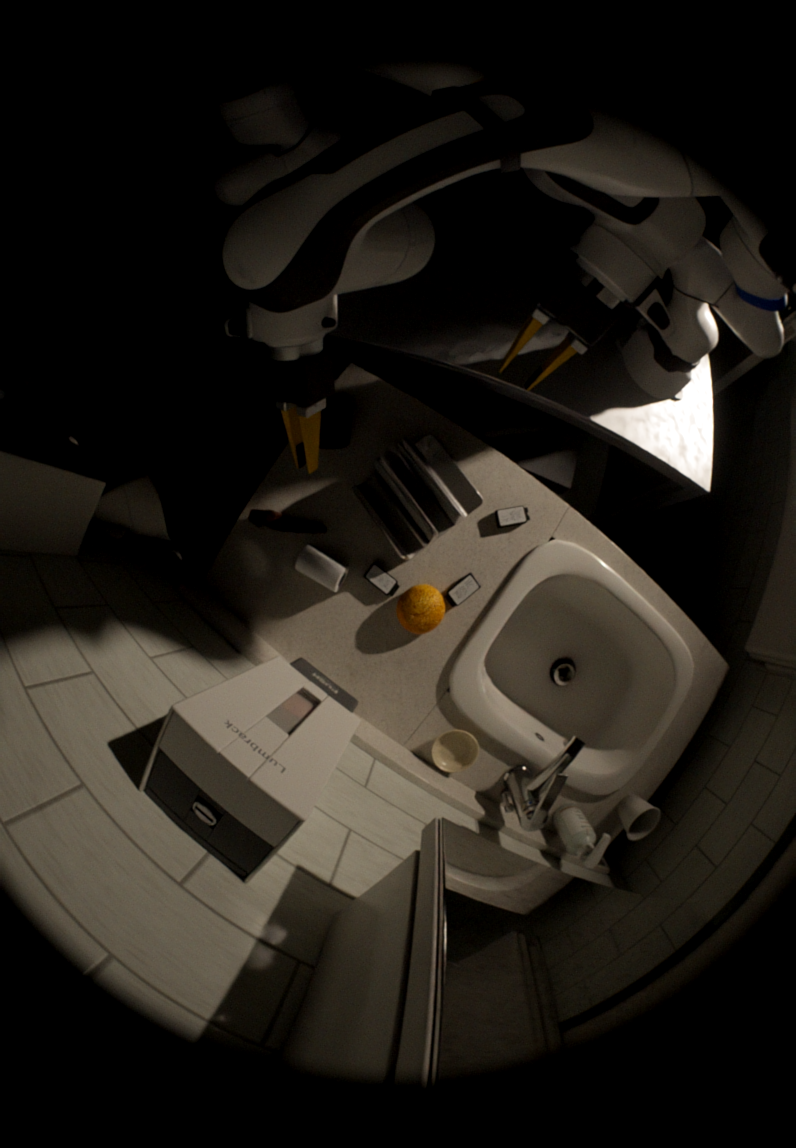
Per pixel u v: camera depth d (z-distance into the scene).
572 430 1.155
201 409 1.553
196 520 1.028
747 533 0.749
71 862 0.093
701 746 0.568
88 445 0.779
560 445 1.158
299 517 0.622
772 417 0.691
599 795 0.552
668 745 0.548
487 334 0.602
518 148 0.071
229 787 0.195
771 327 0.188
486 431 1.182
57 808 0.119
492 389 0.644
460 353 0.606
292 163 0.287
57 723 0.180
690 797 0.497
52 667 0.218
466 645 0.583
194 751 0.197
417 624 0.568
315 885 0.235
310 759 0.256
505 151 0.075
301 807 0.199
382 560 0.608
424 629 0.573
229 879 0.188
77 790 0.150
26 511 0.257
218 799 0.195
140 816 0.182
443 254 0.614
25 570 0.261
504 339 0.599
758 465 0.762
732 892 0.192
